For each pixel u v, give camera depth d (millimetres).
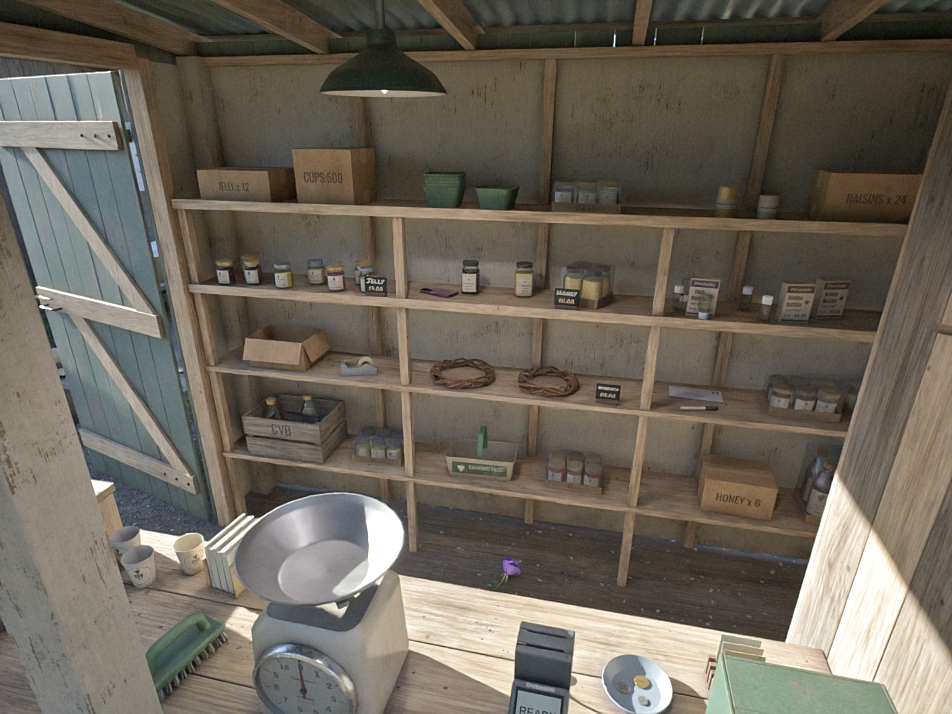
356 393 2810
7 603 664
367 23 2205
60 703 723
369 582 887
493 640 1134
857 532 1025
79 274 2625
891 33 1829
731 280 2184
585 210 1978
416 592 1250
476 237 2379
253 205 2169
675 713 994
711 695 834
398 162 2334
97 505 693
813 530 2186
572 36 2032
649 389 2112
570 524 2819
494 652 1109
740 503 2240
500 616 1190
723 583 2500
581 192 1975
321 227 2519
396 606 1014
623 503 2339
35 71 5718
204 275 2569
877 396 998
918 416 867
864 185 1749
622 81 2044
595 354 2456
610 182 1946
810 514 2241
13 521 602
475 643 1128
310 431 2545
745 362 2324
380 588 977
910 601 844
